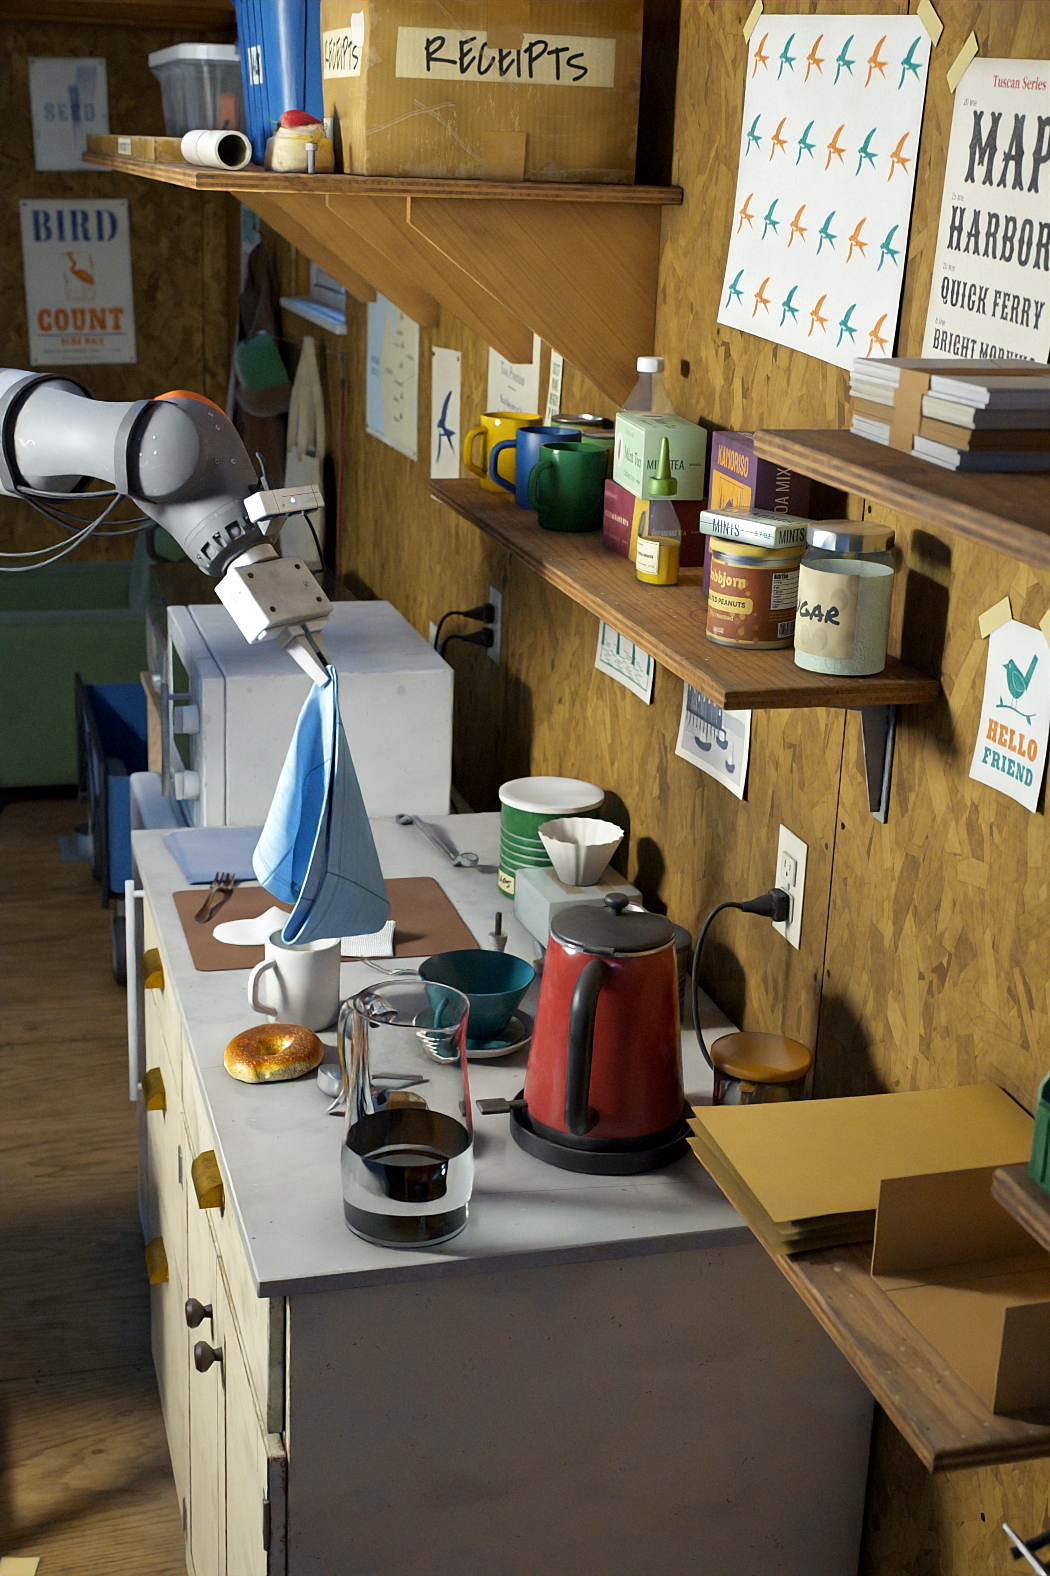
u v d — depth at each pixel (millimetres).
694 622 1946
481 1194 1866
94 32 5702
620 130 2302
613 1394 1858
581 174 2304
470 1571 1875
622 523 2246
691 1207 1857
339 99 2314
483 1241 1786
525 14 2232
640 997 1888
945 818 1763
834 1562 1987
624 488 2235
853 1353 1366
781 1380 1904
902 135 1780
